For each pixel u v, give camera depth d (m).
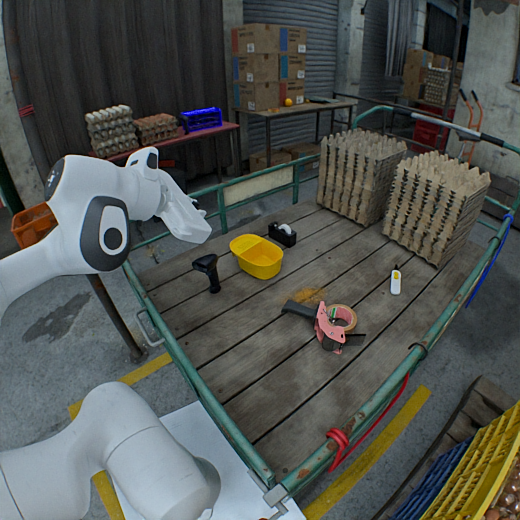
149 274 1.038
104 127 1.640
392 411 1.172
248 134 3.371
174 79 2.227
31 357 1.354
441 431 1.067
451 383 1.248
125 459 0.292
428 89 3.471
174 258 1.110
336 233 1.230
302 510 0.871
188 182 3.139
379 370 0.722
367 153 1.102
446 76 3.196
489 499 0.332
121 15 1.593
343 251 1.130
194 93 2.418
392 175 1.199
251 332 0.834
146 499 0.261
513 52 1.663
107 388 0.377
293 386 0.698
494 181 2.382
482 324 1.518
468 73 2.124
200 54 2.201
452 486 0.547
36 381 1.240
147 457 0.298
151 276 1.029
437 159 1.020
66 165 0.323
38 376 1.265
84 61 1.679
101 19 1.565
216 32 2.173
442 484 0.602
